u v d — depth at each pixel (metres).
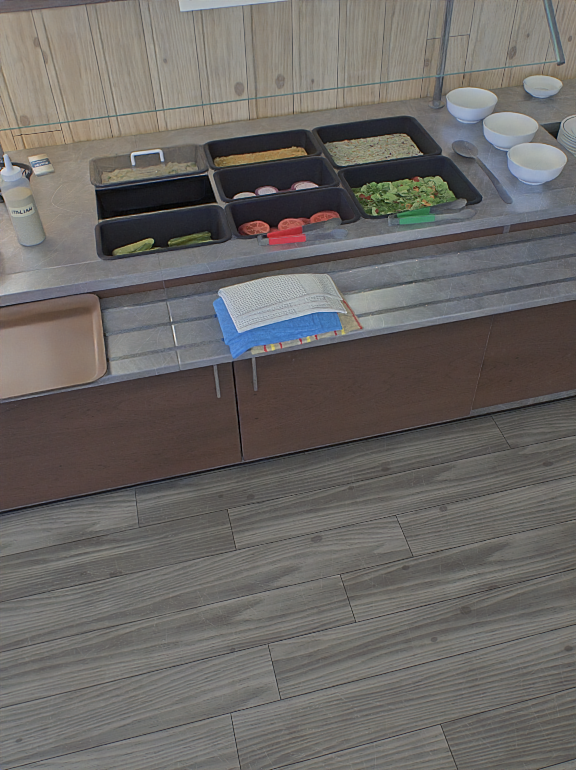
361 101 2.219
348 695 1.763
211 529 2.120
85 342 1.521
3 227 1.751
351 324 1.534
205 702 1.759
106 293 1.630
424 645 1.849
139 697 1.772
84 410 1.835
